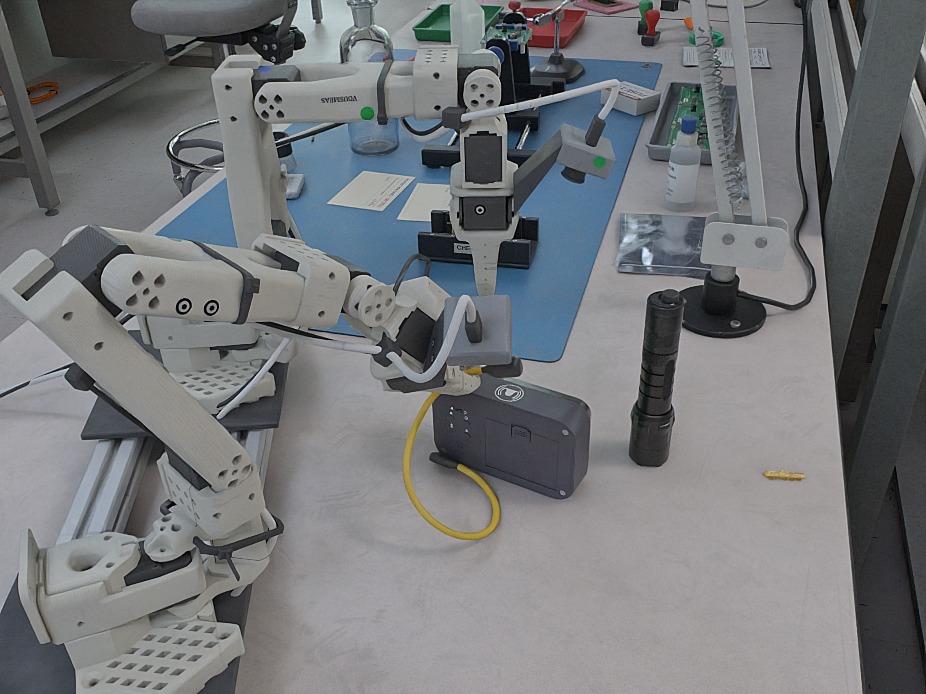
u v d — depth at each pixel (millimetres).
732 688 523
